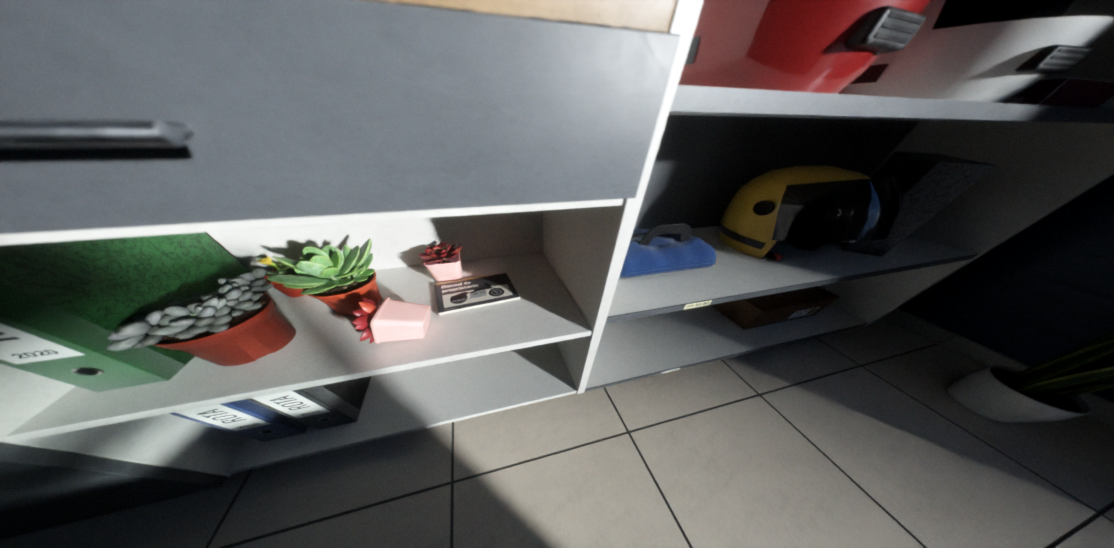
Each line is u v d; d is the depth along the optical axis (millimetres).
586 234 382
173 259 382
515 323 457
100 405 319
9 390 295
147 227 181
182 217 165
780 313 816
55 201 145
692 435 635
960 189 506
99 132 104
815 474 569
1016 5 356
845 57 234
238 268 479
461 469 566
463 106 160
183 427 439
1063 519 511
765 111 232
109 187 147
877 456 602
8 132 99
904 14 209
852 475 569
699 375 784
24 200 142
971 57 308
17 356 272
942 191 519
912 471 577
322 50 130
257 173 159
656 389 741
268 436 520
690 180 649
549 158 196
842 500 531
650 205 675
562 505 516
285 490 529
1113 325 647
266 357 385
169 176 150
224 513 497
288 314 468
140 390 336
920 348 896
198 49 120
